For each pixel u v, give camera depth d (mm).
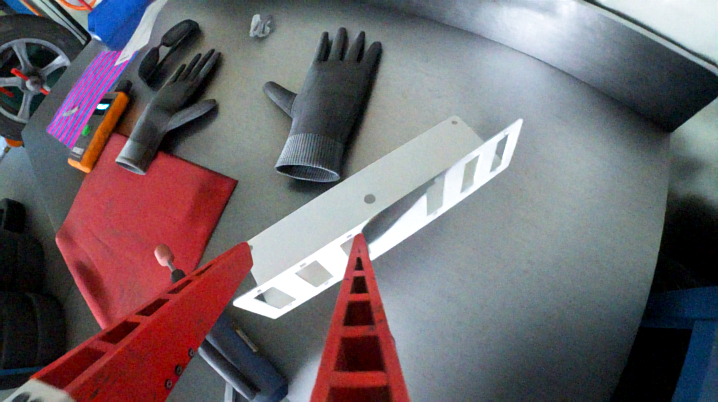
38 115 548
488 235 253
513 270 238
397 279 254
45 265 1508
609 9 213
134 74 459
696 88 184
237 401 234
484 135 286
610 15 201
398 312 244
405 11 368
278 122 335
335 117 285
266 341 252
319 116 283
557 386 193
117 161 324
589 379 188
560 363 200
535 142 274
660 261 325
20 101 1052
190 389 244
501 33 312
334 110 287
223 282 113
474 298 236
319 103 290
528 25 276
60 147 446
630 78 236
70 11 1441
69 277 1418
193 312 90
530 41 294
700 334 168
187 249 297
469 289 240
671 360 216
